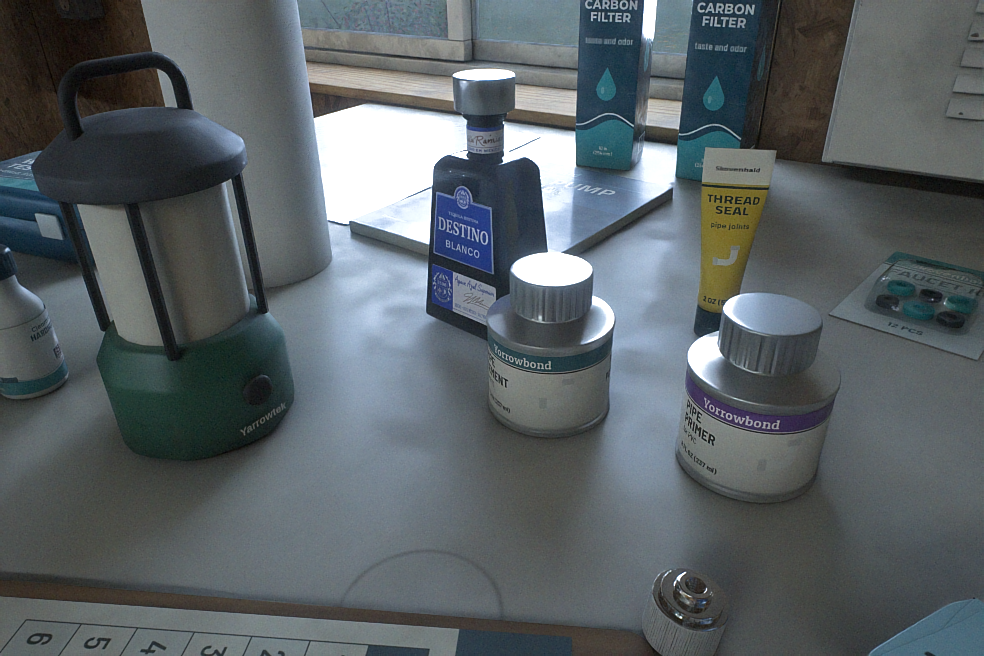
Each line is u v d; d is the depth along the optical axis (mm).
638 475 391
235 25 503
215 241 375
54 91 1776
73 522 365
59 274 629
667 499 374
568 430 418
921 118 676
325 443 418
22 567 340
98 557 345
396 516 366
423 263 639
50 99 1802
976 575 328
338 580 331
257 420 411
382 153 944
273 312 562
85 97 1715
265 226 575
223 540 353
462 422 434
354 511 369
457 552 344
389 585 328
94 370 491
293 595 324
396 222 695
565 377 399
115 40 1558
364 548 347
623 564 337
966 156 670
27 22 1711
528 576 331
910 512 364
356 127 1068
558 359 393
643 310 556
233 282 393
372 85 1253
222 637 299
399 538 353
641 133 882
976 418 431
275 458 407
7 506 376
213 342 386
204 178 343
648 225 712
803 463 362
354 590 326
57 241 637
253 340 402
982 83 637
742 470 363
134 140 332
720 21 743
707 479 379
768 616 310
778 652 295
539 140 997
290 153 564
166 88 535
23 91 1856
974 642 219
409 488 384
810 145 893
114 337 391
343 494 381
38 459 409
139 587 329
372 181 841
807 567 334
